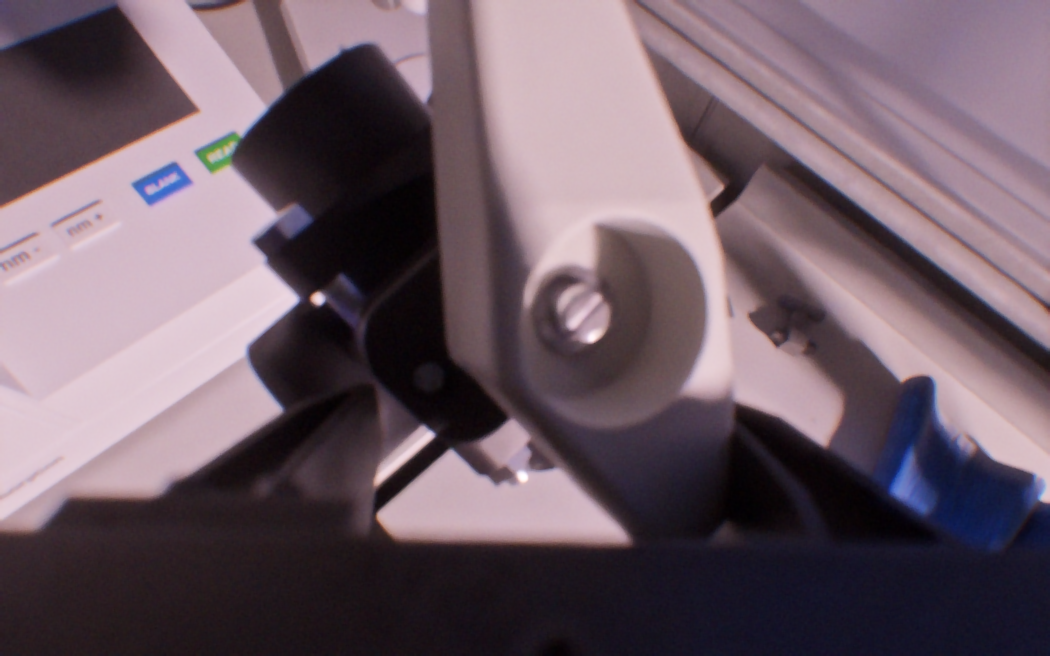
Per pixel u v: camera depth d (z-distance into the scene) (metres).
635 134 0.071
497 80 0.065
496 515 0.451
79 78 0.374
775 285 0.576
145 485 0.433
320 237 0.115
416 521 0.443
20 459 0.371
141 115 0.385
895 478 0.468
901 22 0.368
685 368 0.080
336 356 0.131
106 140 0.376
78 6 0.379
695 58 0.484
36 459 0.383
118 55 0.384
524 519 0.452
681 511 0.081
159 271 0.379
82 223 0.363
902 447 0.483
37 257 0.352
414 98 0.135
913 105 0.393
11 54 0.361
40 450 0.378
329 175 0.124
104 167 0.374
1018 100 0.347
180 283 0.383
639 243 0.085
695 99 0.626
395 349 0.101
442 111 0.080
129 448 0.444
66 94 0.370
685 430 0.079
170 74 0.395
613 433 0.075
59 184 0.364
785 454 0.090
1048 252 0.387
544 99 0.067
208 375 0.455
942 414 0.520
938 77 0.371
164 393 0.431
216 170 0.397
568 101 0.068
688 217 0.074
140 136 0.383
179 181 0.387
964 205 0.408
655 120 0.072
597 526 0.456
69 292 0.359
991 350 0.504
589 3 0.070
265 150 0.122
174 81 0.395
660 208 0.072
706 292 0.077
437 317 0.103
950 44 0.356
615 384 0.090
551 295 0.083
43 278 0.355
